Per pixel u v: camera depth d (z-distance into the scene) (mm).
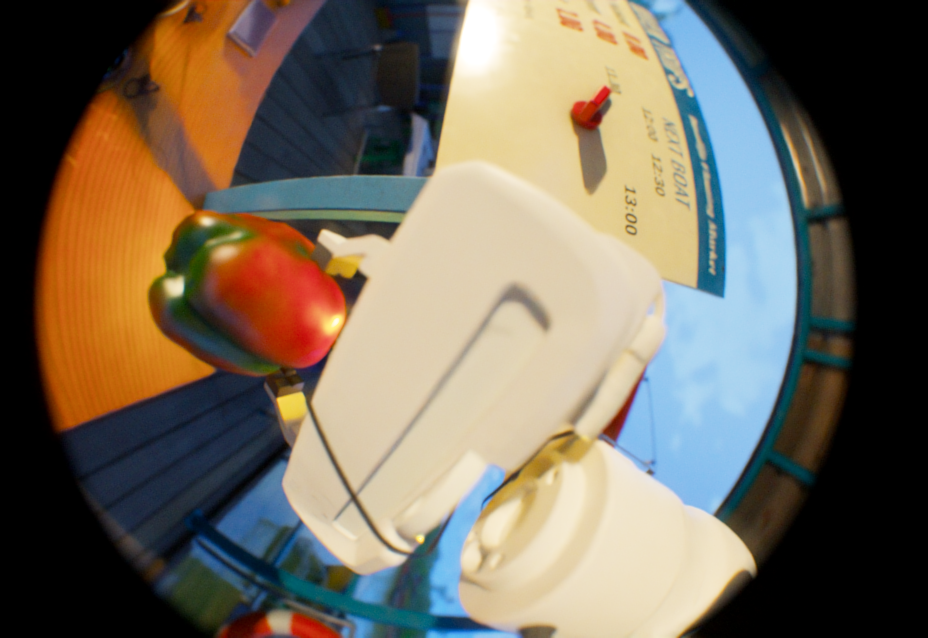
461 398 65
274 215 239
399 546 62
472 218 63
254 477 1063
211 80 141
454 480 54
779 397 386
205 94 146
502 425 57
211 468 755
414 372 67
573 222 54
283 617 268
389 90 1201
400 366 69
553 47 174
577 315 52
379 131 2457
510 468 57
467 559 63
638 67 165
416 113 3082
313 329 90
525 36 174
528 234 57
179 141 145
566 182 190
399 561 58
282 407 107
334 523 83
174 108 112
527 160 191
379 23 1402
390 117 2640
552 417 54
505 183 60
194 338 55
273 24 161
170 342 199
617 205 188
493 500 93
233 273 56
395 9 1260
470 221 63
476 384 63
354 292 2778
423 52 1988
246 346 68
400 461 71
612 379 60
